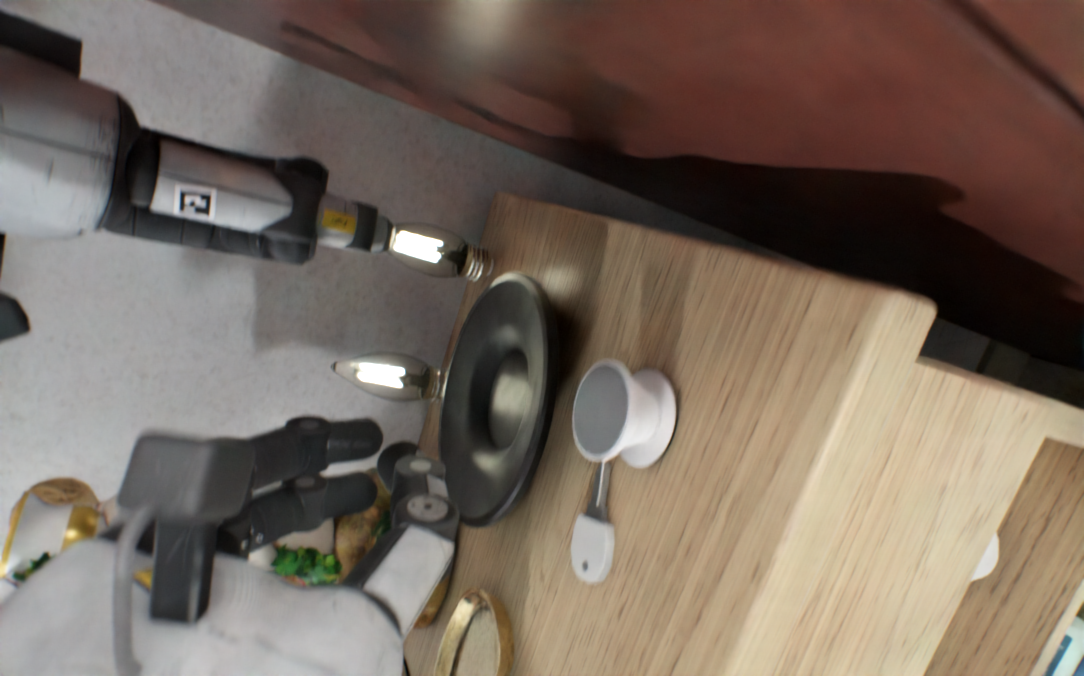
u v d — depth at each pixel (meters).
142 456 0.127
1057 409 0.246
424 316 0.481
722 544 0.196
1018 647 0.411
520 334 0.328
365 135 0.423
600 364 0.238
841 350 0.172
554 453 0.301
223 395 0.438
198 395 0.431
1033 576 0.412
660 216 0.542
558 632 0.266
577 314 0.310
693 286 0.235
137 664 0.132
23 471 0.402
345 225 0.298
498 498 0.300
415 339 0.484
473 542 0.363
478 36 0.188
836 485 0.176
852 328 0.171
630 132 0.256
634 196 0.525
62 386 0.396
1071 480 0.404
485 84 0.258
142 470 0.126
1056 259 0.225
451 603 0.373
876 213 0.250
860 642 0.239
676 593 0.209
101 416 0.410
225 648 0.143
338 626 0.162
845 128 0.158
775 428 0.187
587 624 0.249
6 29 0.231
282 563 0.351
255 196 0.259
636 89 0.188
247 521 0.250
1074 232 0.183
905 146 0.156
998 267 0.279
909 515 0.225
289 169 0.275
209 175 0.247
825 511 0.178
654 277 0.258
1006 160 0.142
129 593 0.121
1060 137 0.120
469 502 0.331
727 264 0.221
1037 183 0.151
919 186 0.189
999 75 0.104
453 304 0.488
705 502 0.206
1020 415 0.235
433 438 0.465
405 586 0.205
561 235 0.344
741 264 0.215
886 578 0.232
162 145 0.241
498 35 0.180
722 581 0.193
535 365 0.299
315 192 0.277
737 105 0.169
